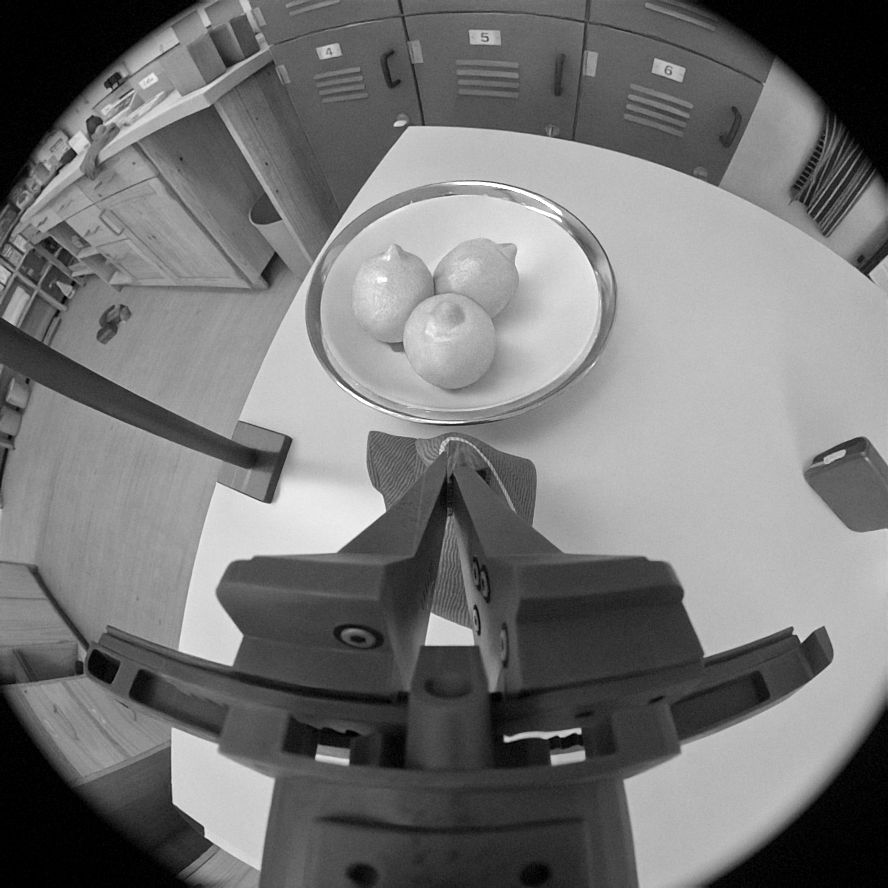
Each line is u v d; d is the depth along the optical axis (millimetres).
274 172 693
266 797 217
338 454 294
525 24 301
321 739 57
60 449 1307
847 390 253
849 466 177
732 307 292
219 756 230
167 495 1142
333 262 267
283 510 287
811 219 623
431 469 111
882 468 151
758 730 187
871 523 181
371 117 558
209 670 57
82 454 1266
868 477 163
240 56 399
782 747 172
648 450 268
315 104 528
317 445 298
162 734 686
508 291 253
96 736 479
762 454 254
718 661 56
